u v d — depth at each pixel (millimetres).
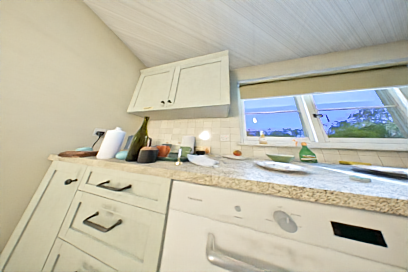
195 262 229
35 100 471
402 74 749
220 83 742
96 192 374
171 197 290
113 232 313
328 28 723
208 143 910
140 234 289
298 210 211
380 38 772
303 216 206
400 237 167
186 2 621
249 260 208
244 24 720
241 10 647
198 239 242
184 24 735
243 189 238
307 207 209
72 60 587
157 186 325
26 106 450
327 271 177
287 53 925
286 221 195
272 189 223
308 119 902
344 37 776
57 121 534
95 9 673
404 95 764
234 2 613
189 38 831
